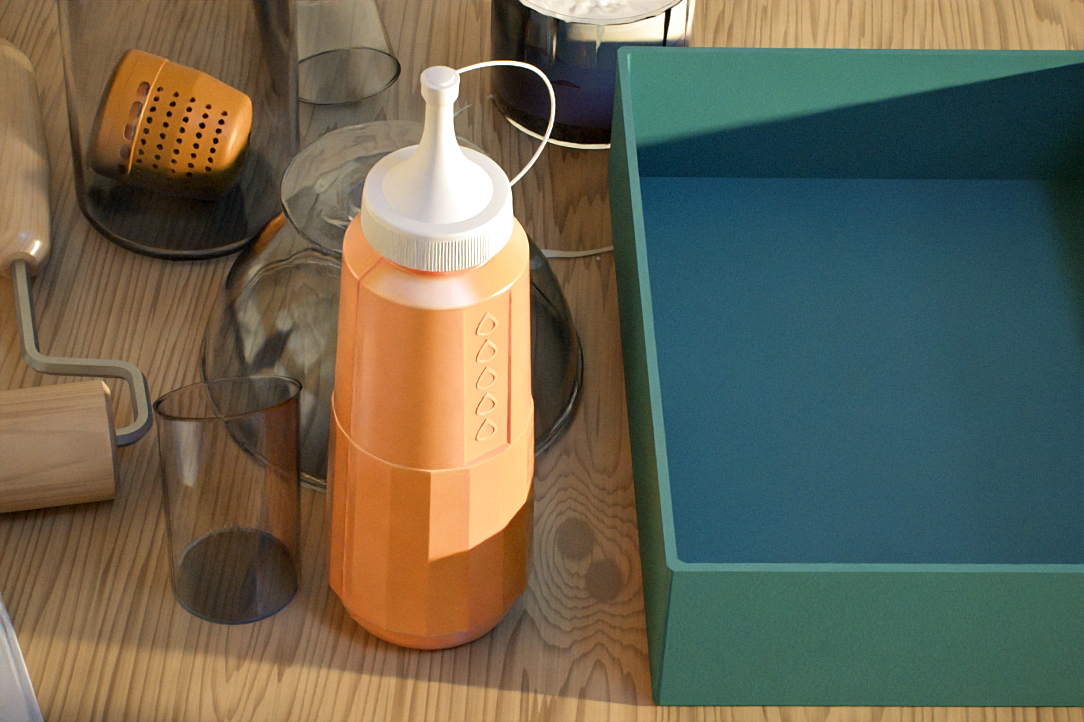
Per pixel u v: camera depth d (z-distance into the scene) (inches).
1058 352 37.72
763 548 34.80
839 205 39.79
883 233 39.38
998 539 35.11
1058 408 36.92
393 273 29.96
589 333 37.80
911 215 39.70
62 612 33.70
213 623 33.68
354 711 32.78
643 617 34.07
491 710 32.89
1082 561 34.91
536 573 34.52
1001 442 36.40
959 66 38.96
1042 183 40.36
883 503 35.48
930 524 35.25
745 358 37.34
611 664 33.50
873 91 39.19
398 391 30.60
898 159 40.04
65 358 35.77
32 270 37.35
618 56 38.44
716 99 39.16
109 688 32.87
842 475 35.81
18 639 33.36
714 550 34.73
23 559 34.30
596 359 37.42
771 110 39.34
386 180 29.96
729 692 32.90
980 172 40.27
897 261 38.95
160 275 38.24
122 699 32.76
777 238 39.20
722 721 32.94
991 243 39.33
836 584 31.69
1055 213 39.88
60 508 34.96
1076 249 39.32
